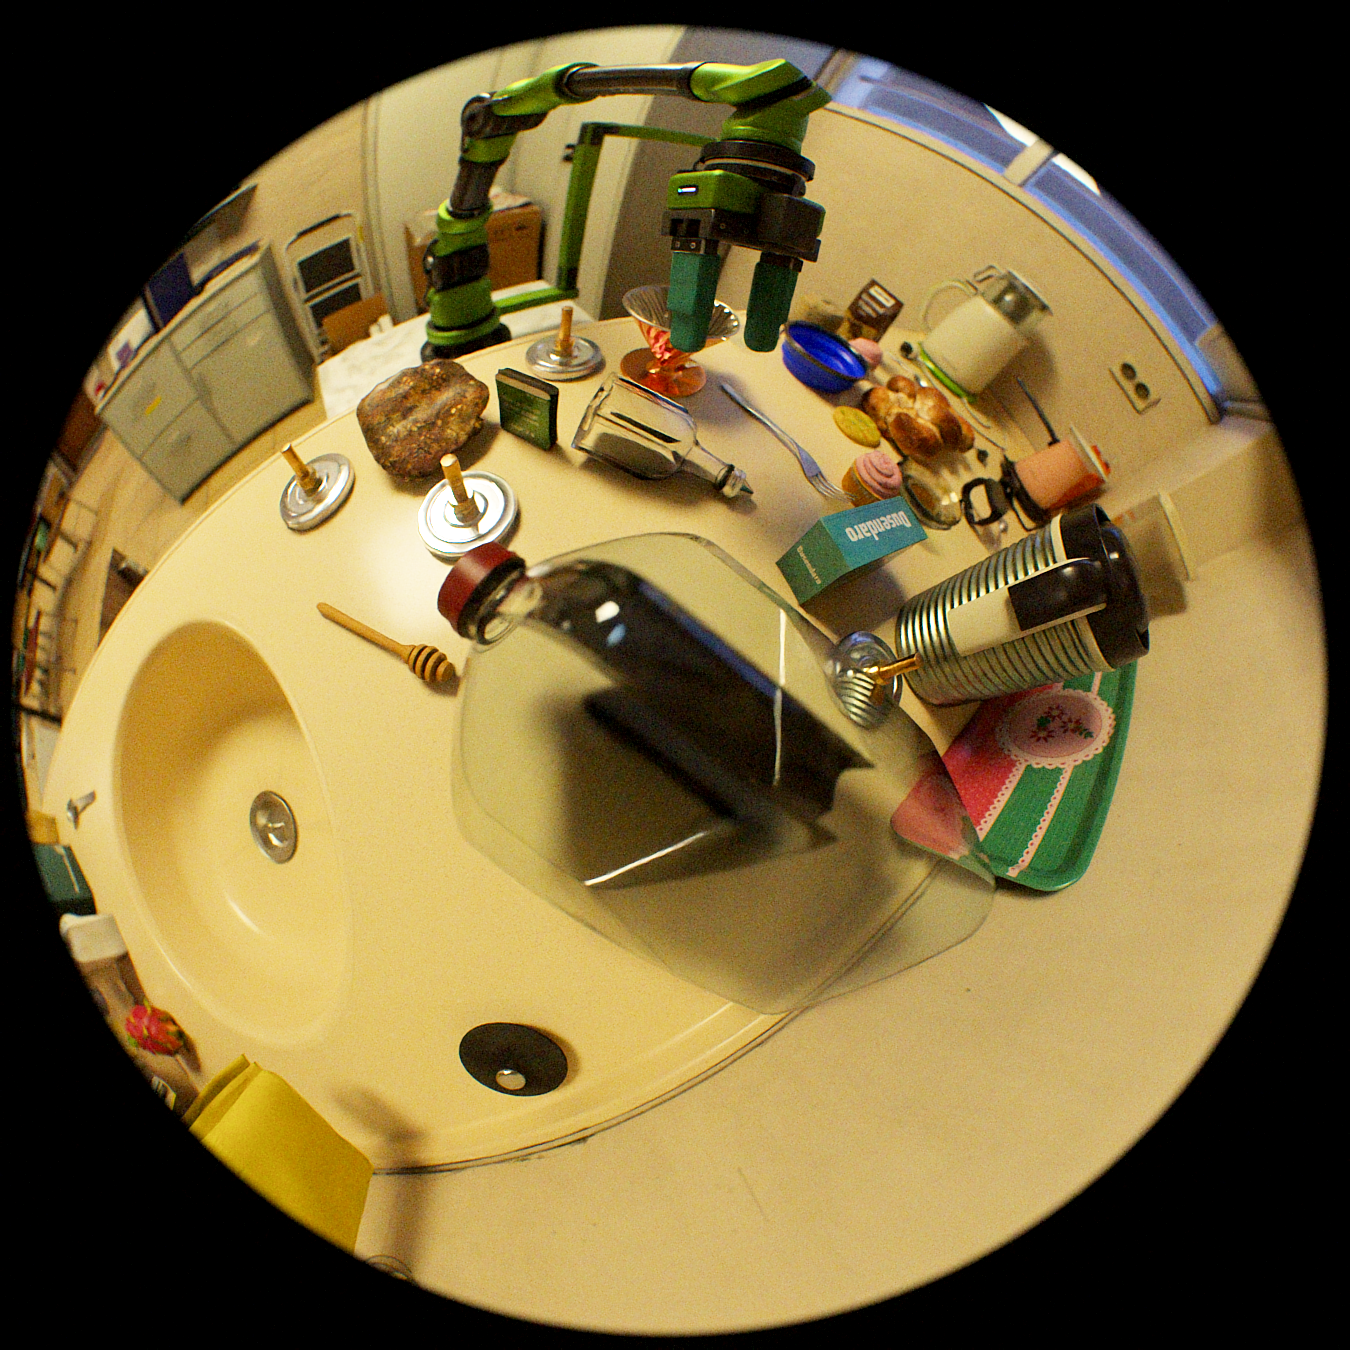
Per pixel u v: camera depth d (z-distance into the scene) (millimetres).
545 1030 215
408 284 900
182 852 212
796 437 380
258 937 248
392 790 229
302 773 332
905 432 388
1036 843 200
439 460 263
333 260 619
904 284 545
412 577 260
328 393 444
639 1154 137
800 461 372
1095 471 352
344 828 213
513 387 246
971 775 306
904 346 527
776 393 393
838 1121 115
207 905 212
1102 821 158
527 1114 181
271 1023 150
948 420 383
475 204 199
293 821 319
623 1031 227
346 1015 172
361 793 223
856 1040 171
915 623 320
